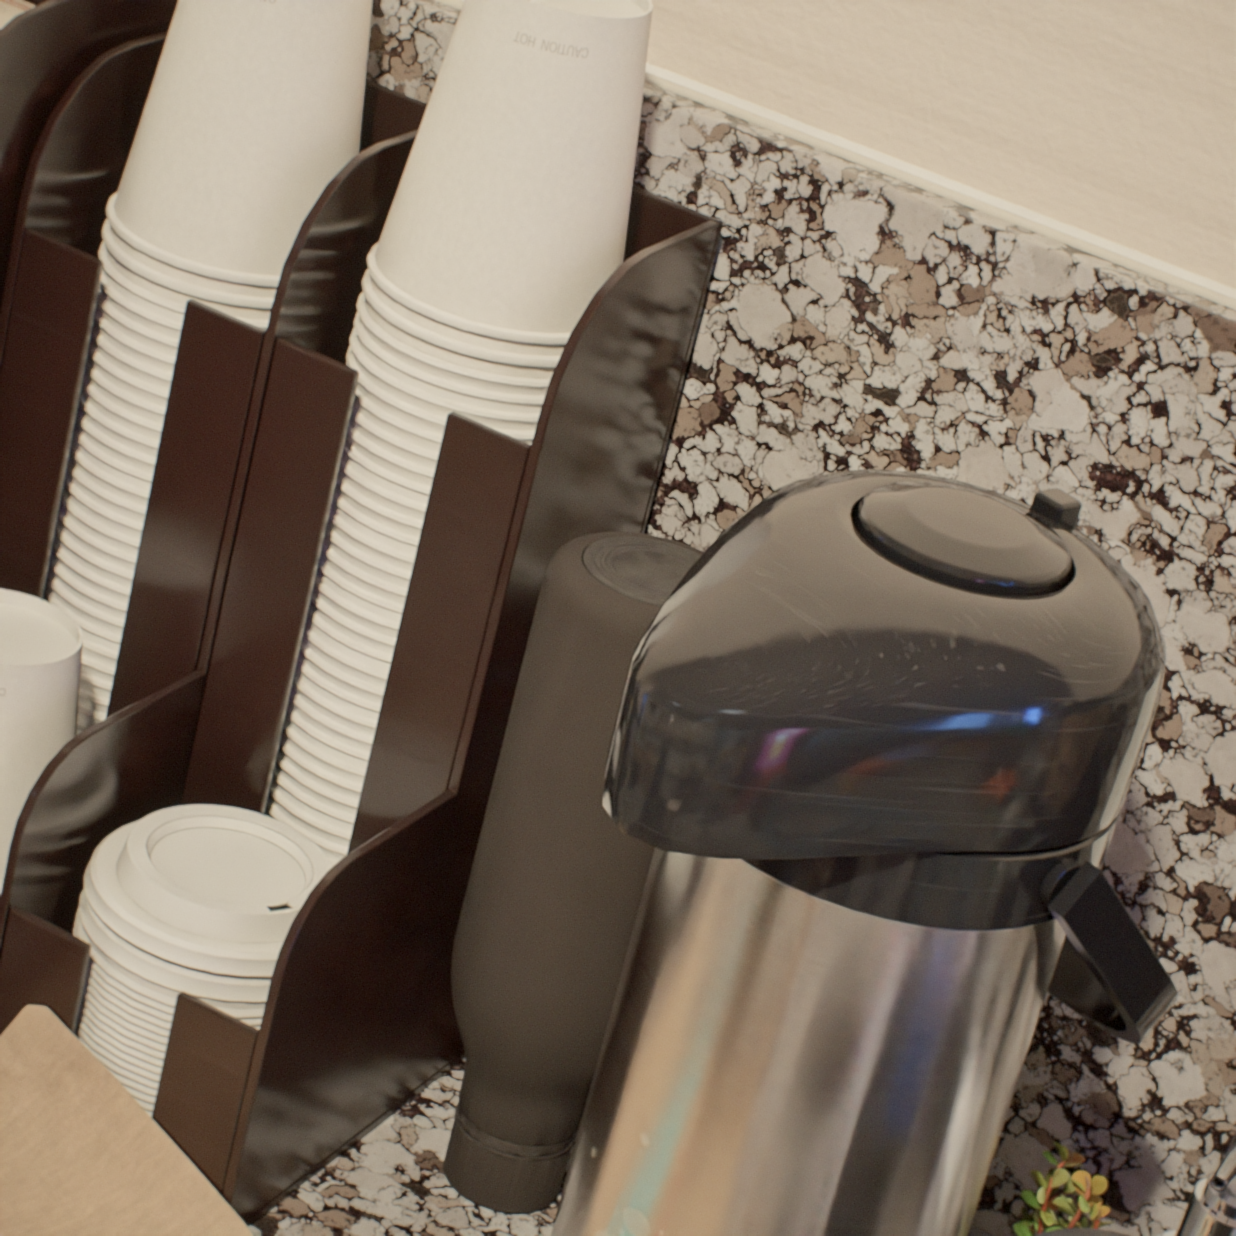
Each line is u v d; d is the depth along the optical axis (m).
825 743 1.011
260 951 1.210
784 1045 1.078
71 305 1.268
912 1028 1.074
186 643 1.287
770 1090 1.085
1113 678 1.044
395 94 1.307
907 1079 1.083
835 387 1.271
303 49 1.235
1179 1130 1.291
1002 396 1.243
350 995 1.237
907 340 1.253
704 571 1.055
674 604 1.045
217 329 1.243
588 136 1.198
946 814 1.034
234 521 1.262
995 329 1.237
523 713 1.203
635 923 1.133
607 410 1.236
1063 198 1.233
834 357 1.268
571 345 1.190
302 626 1.263
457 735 1.245
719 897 1.078
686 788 1.014
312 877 1.244
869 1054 1.076
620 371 1.233
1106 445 1.230
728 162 1.266
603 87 1.194
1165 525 1.229
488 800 1.281
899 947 1.061
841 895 1.051
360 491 1.251
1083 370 1.227
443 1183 1.288
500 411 1.226
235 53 1.234
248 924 1.213
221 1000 1.213
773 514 1.074
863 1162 1.094
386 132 1.313
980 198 1.245
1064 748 1.037
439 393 1.224
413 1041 1.308
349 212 1.246
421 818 1.231
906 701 1.015
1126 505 1.233
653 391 1.267
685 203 1.278
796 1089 1.083
